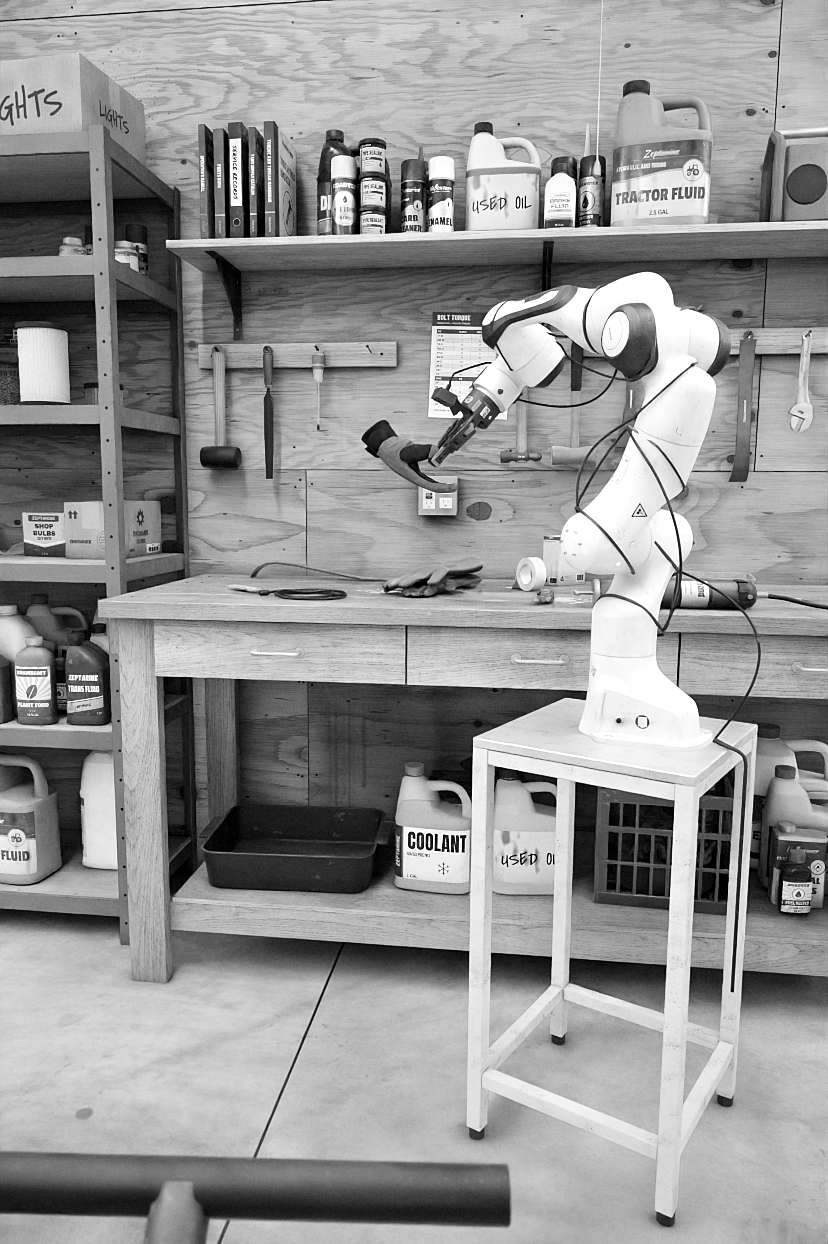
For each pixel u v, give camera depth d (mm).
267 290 2542
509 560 2556
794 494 2433
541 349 1779
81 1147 1634
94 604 2737
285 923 2157
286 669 2004
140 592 2174
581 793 2620
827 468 2413
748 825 1669
